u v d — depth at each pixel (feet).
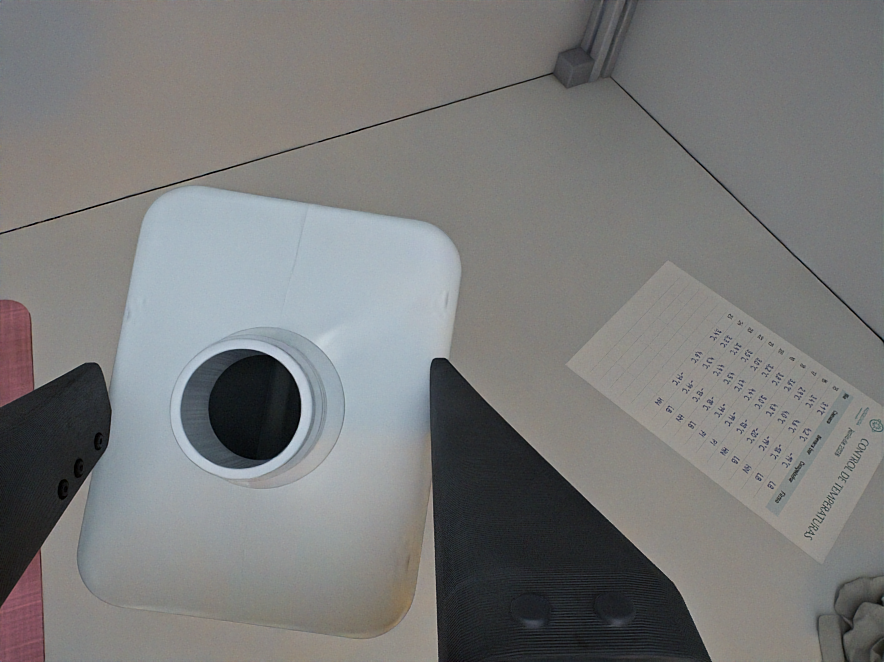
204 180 2.752
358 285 0.496
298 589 0.485
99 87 2.280
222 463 0.410
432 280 0.506
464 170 2.948
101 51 2.196
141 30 2.210
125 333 0.498
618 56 3.328
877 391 2.557
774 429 2.416
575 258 2.747
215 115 2.585
